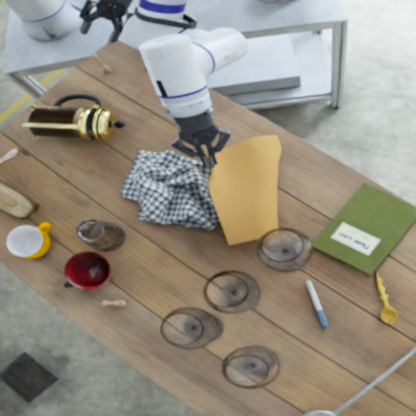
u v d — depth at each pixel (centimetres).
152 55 104.5
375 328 115.2
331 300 119.0
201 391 116.0
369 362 112.8
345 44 170.3
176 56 104.4
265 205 123.5
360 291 118.7
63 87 149.0
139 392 198.6
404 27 235.7
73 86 148.6
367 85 228.4
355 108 225.6
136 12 116.7
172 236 129.7
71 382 203.6
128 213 133.3
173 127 139.4
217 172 127.6
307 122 226.6
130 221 132.5
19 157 143.5
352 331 115.8
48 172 140.5
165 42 103.6
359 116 224.1
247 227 122.2
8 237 129.3
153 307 124.5
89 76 148.9
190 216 125.4
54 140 143.5
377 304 117.0
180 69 106.1
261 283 122.7
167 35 109.6
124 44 151.0
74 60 164.7
